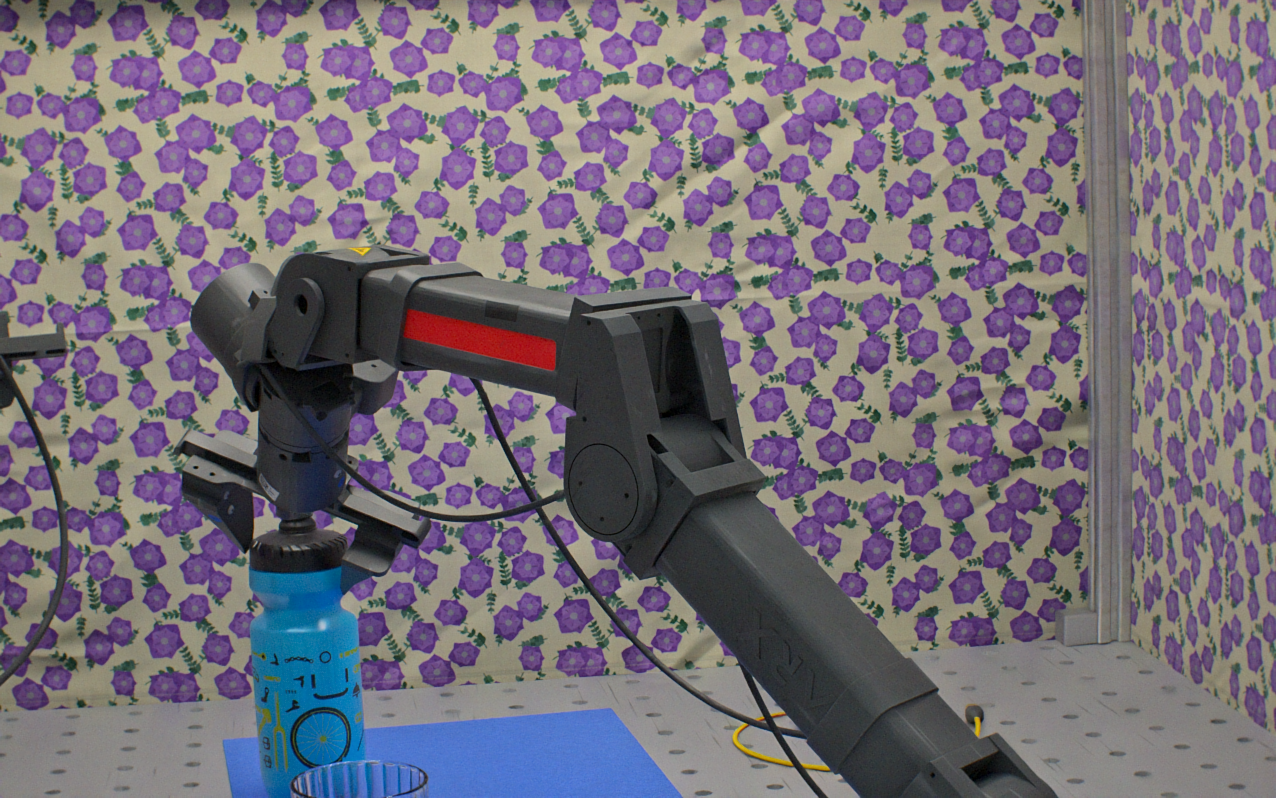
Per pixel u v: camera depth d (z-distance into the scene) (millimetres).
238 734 1774
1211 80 1715
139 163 1804
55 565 1837
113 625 1851
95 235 1806
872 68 1884
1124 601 1951
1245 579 1708
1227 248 1709
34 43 1778
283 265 1421
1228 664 1747
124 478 1836
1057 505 1961
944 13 1887
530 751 1699
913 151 1899
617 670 1921
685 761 1674
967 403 1936
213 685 1871
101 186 1802
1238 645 1726
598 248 1870
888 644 1179
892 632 1953
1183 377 1812
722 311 1893
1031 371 1941
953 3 1887
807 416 1916
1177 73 1781
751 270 1892
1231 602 1737
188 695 1869
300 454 1437
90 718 1825
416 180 1840
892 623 1952
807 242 1896
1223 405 1735
